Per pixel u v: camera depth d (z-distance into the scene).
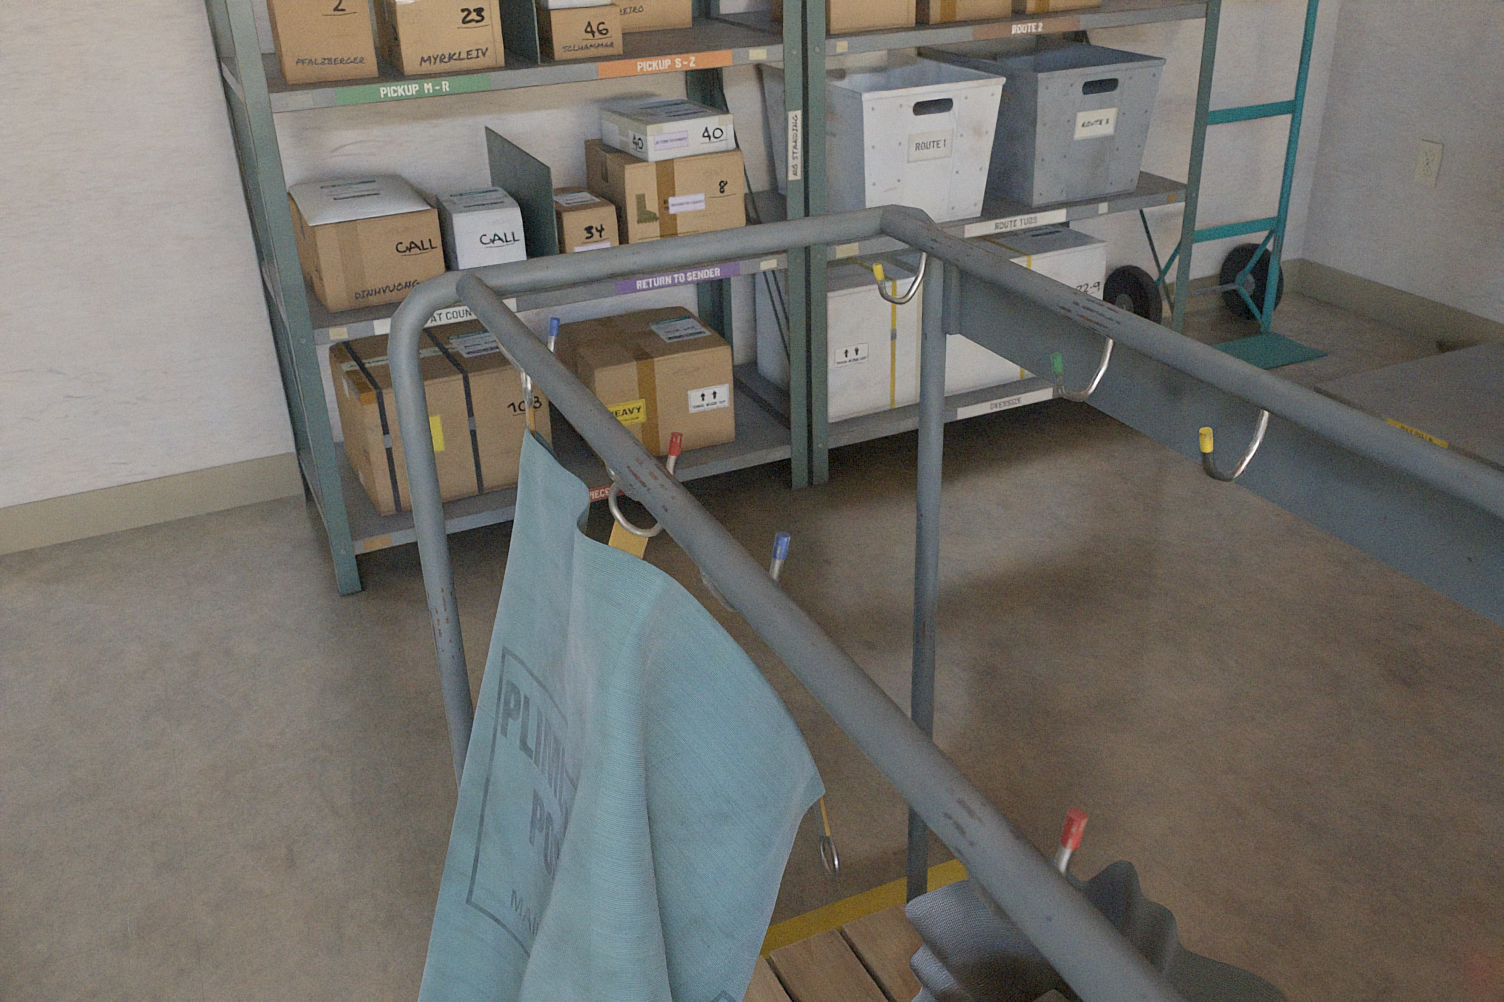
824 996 1.556
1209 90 2.969
